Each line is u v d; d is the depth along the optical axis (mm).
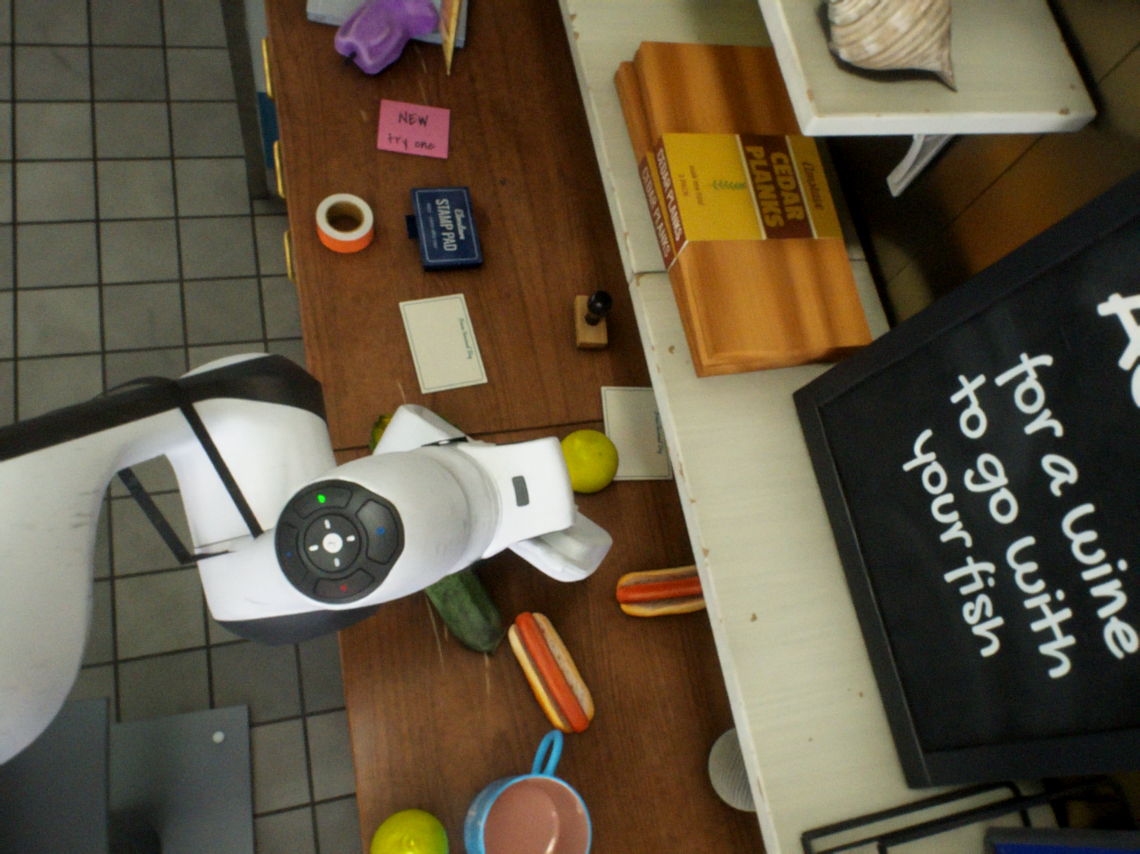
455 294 1077
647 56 763
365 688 899
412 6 1103
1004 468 570
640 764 936
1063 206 600
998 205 655
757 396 725
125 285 1914
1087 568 524
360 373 1014
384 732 888
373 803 864
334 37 1166
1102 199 507
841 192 823
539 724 926
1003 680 574
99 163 1997
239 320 1947
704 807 936
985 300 573
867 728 649
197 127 2086
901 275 767
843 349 711
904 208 754
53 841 851
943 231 712
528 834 881
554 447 629
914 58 501
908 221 751
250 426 549
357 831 1656
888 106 520
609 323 1113
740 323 690
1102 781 565
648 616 967
